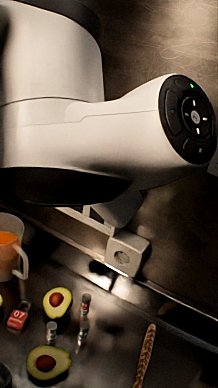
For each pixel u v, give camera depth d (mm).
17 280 777
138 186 268
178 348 668
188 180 565
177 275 670
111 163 213
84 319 710
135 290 726
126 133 203
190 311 663
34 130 199
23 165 200
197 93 218
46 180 206
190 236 612
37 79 203
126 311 747
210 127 222
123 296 757
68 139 201
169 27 465
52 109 202
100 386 566
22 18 201
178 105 204
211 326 648
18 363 582
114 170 221
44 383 553
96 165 212
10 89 206
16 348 612
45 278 800
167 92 201
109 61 548
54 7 209
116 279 744
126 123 202
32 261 843
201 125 217
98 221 617
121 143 205
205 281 636
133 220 671
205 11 423
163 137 199
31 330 659
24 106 202
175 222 617
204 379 599
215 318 637
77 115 203
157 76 514
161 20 466
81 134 202
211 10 417
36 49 205
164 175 229
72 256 795
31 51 205
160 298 694
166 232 639
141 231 672
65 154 202
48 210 803
